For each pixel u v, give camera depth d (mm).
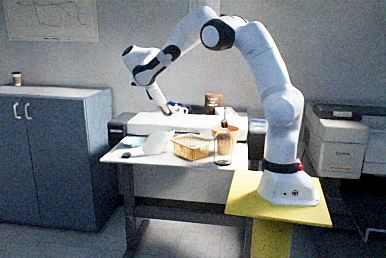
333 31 2160
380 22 2102
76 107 2118
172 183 2698
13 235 2398
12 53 2555
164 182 2706
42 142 2239
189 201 2722
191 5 2242
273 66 1014
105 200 2536
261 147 1719
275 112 969
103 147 2440
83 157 2226
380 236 1749
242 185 1230
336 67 2227
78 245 2299
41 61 2539
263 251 1188
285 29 2201
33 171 2330
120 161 1486
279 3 2158
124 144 1694
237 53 2297
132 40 2381
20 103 2171
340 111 1848
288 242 1182
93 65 2485
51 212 2414
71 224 2420
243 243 2274
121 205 2825
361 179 2236
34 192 2380
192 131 1755
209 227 2531
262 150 1723
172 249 2272
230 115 2021
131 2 2299
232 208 1071
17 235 2398
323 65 2235
